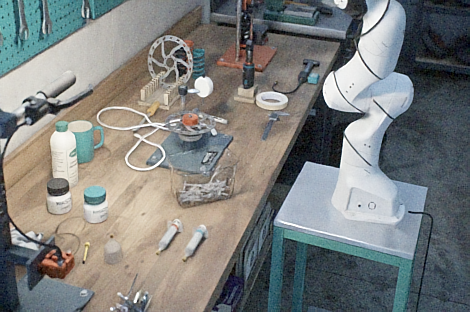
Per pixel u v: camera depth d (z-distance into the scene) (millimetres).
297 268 2451
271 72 2742
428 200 3772
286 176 3946
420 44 5688
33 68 1961
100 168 2020
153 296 1528
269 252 3300
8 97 1864
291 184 3869
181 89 2161
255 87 2492
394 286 3108
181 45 2472
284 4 3381
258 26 3014
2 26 1750
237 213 1835
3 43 1765
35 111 1296
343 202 2025
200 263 1639
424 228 3529
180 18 3041
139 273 1597
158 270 1610
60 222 1768
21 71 1905
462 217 3633
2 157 1233
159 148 2115
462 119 4722
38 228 1741
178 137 2185
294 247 3343
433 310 2974
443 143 4389
